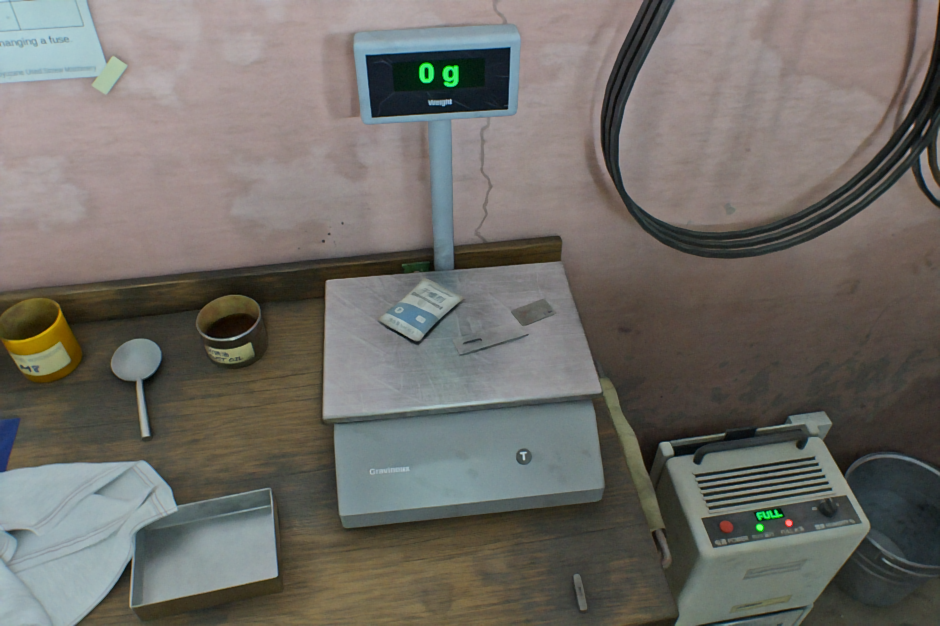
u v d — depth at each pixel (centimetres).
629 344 133.0
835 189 114.5
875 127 107.1
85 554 81.3
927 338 146.6
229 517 85.1
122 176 93.8
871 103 104.0
